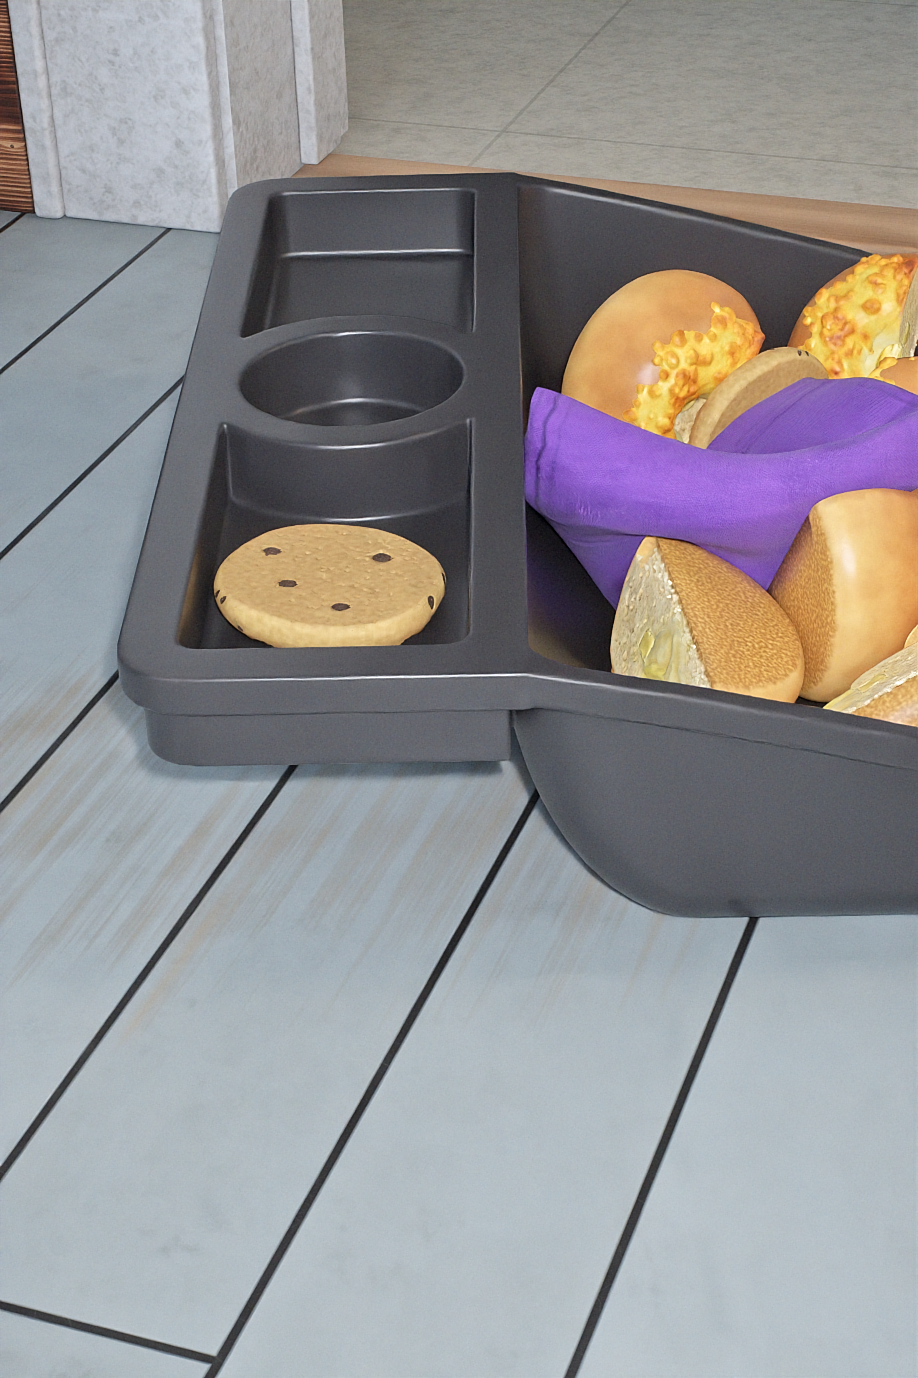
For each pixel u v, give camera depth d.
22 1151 0.701
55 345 1.185
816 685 0.858
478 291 0.935
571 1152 0.694
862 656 0.839
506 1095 0.715
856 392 0.905
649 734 0.719
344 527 0.809
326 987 0.760
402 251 1.046
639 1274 0.653
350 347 0.910
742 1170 0.686
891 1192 0.677
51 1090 0.723
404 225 1.040
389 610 0.761
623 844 0.747
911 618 0.841
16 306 1.228
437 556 0.819
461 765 0.864
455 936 0.780
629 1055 0.729
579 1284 0.651
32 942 0.784
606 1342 0.633
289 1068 0.728
